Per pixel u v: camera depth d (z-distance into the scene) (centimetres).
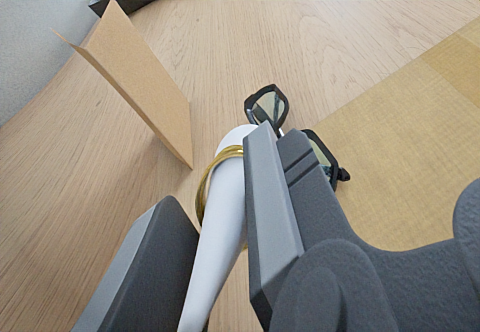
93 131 41.9
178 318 5.3
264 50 40.3
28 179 39.5
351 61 32.2
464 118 22.4
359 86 29.2
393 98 26.1
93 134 41.4
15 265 30.9
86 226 30.2
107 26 25.8
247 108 29.3
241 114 32.8
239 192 6.0
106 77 24.9
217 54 44.4
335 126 26.3
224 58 42.8
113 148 37.3
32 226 33.4
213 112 34.9
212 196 6.0
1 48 60.4
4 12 64.5
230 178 6.4
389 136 23.7
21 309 27.6
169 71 46.2
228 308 20.0
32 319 26.6
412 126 23.5
